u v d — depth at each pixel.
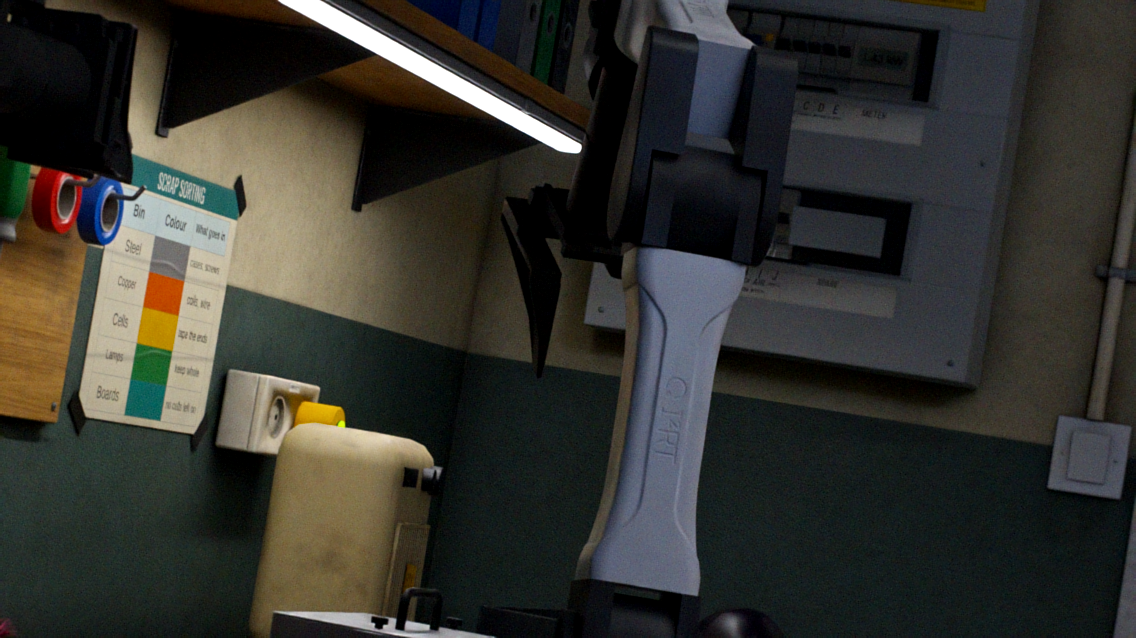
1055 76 3.816
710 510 3.879
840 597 3.826
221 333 3.213
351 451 2.946
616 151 2.139
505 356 3.966
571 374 3.941
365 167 3.525
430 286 3.810
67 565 2.940
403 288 3.718
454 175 3.835
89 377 2.924
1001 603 3.775
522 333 3.963
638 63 2.042
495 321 3.973
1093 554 3.751
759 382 3.877
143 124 2.961
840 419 3.847
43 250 2.769
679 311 1.876
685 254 1.881
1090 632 3.744
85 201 2.763
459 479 3.967
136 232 2.977
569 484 3.929
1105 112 3.796
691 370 1.874
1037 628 3.761
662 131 1.882
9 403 2.749
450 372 3.929
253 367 3.308
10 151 2.175
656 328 1.875
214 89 2.986
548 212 2.188
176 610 3.205
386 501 2.946
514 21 3.171
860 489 3.832
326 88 3.392
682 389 1.872
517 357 3.962
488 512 3.953
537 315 2.151
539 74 3.245
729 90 1.927
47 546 2.893
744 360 3.885
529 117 3.242
